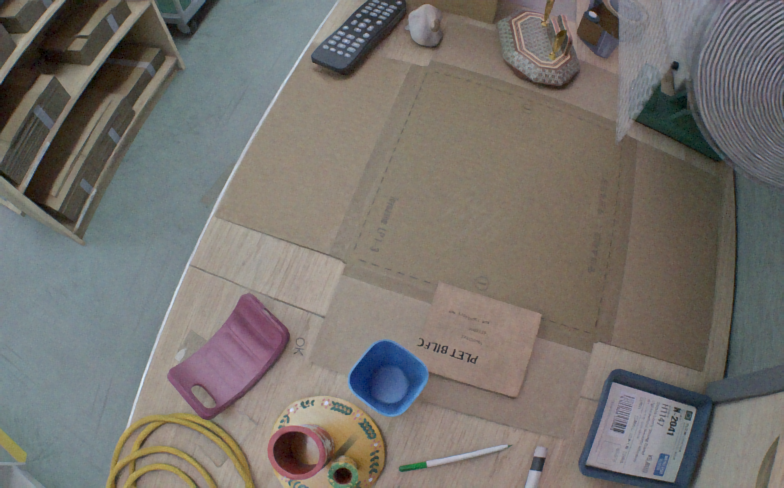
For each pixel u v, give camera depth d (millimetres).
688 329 536
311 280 568
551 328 543
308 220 592
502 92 664
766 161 285
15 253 1537
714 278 559
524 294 557
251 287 565
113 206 1606
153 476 475
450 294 552
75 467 1241
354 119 646
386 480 484
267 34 1898
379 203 600
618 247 578
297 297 561
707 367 518
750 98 243
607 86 676
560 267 569
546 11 656
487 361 525
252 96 1768
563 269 568
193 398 472
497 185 609
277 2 1981
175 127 1726
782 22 174
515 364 523
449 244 580
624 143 637
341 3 742
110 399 1346
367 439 496
